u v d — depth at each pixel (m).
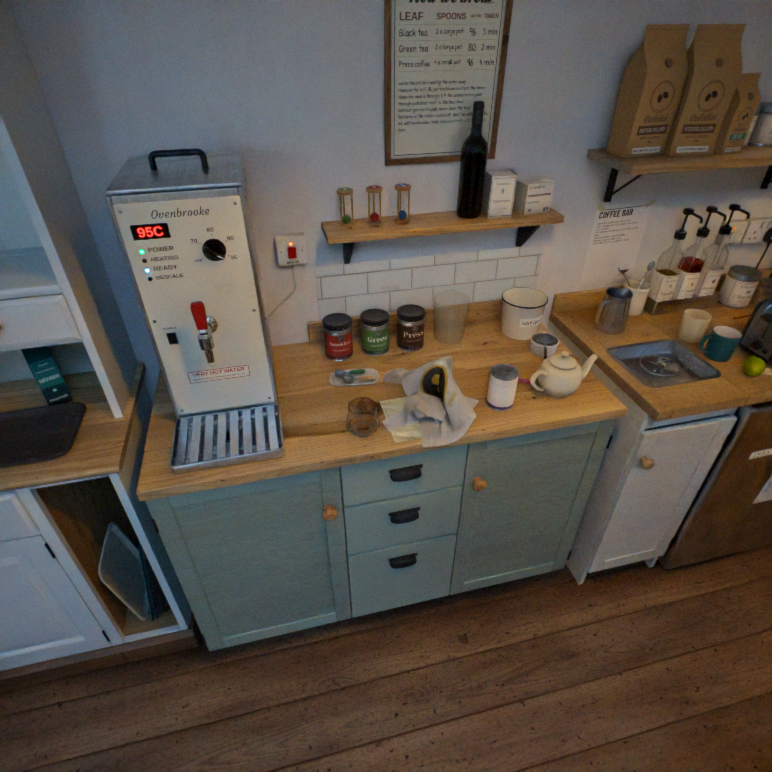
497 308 1.797
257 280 1.177
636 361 1.688
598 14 1.344
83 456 1.267
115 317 1.448
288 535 1.425
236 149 1.325
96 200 1.316
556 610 1.885
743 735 1.558
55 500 1.385
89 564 1.537
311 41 1.228
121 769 1.493
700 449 1.603
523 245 1.694
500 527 1.653
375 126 1.373
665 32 1.310
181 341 1.217
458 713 1.610
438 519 1.537
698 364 1.617
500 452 1.435
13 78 1.024
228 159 1.209
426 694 1.654
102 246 1.384
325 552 1.510
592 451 1.523
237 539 1.384
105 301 1.382
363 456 1.277
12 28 1.054
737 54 1.341
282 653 1.762
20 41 1.084
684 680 1.687
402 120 1.373
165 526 1.281
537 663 1.732
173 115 1.249
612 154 1.482
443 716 1.603
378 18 1.233
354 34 1.241
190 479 1.204
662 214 1.754
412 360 1.613
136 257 1.080
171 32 1.155
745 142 1.540
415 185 1.491
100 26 1.120
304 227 1.485
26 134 1.045
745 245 1.923
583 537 1.884
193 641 1.755
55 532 1.343
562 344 1.688
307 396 1.463
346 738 1.555
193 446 1.252
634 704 1.629
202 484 1.203
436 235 1.599
